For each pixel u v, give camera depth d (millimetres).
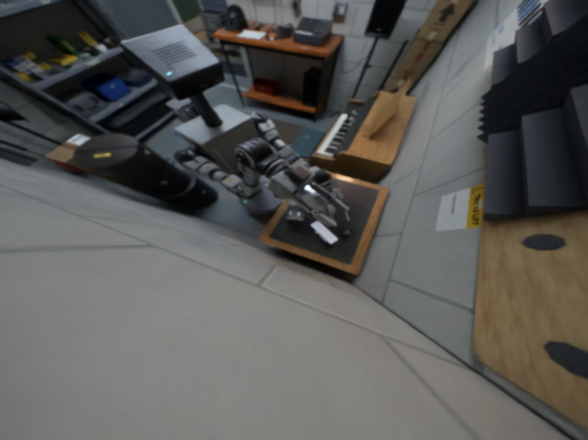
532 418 138
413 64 1391
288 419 72
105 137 913
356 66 1705
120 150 872
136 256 193
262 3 1557
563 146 217
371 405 95
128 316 99
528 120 264
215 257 316
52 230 183
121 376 67
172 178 1168
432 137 643
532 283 187
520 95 309
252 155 259
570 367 140
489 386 169
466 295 248
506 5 644
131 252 200
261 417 69
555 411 140
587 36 246
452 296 266
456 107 588
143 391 65
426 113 857
